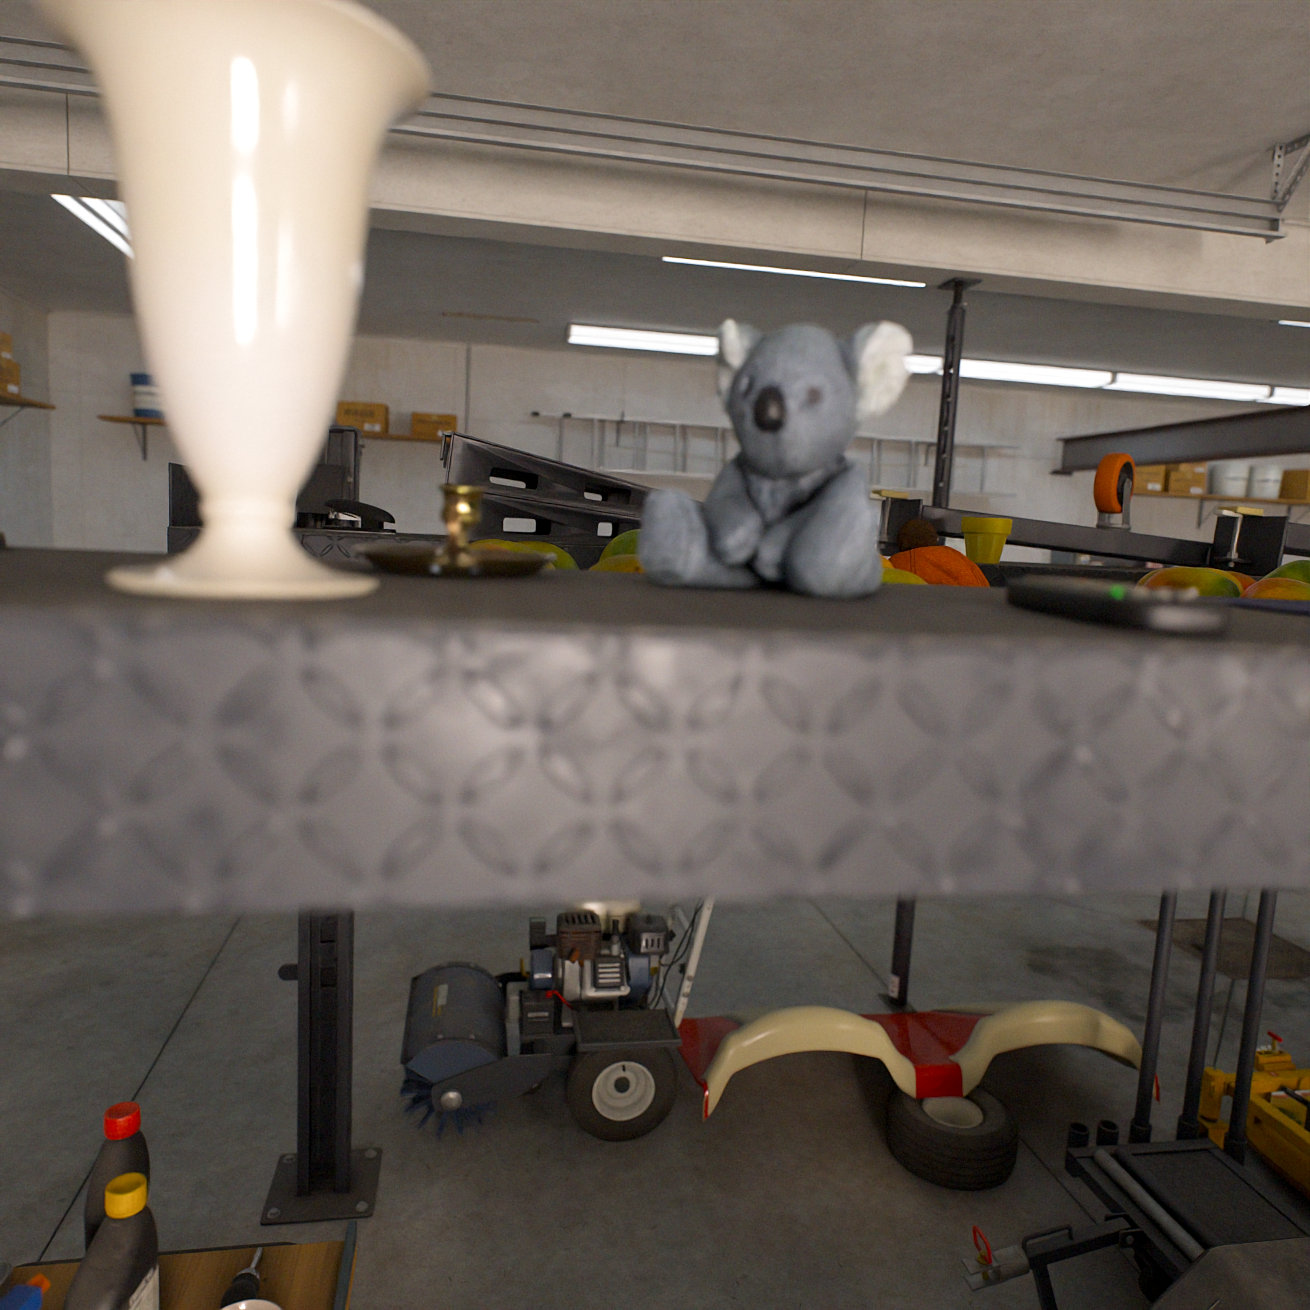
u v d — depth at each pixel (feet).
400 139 9.784
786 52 8.248
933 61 8.276
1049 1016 9.892
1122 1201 7.943
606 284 16.495
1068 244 11.194
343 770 1.232
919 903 16.248
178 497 5.879
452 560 2.078
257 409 1.474
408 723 1.239
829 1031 9.542
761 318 18.506
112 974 12.420
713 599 1.882
